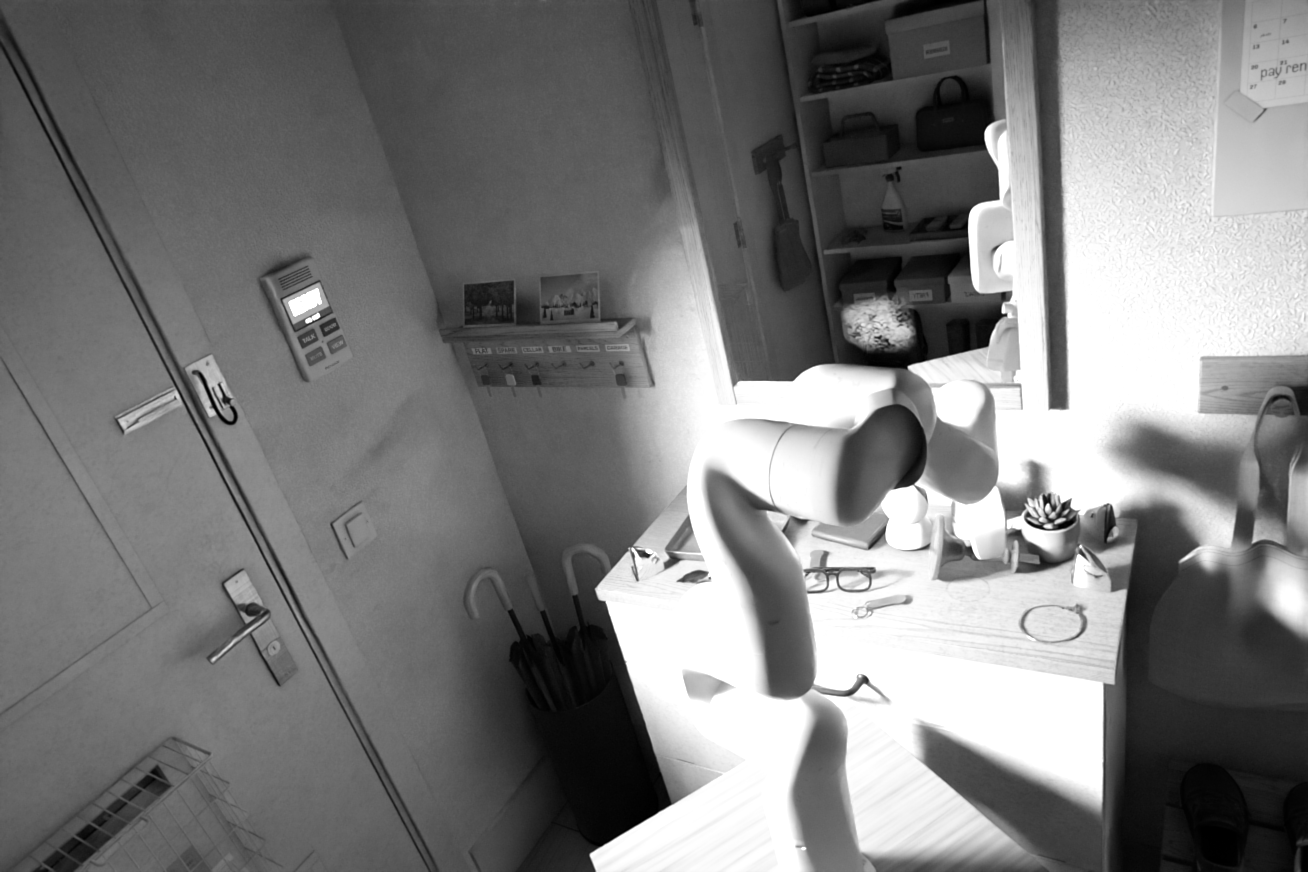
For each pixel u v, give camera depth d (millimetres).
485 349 1897
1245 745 1479
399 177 1793
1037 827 1311
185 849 1486
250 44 1521
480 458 2060
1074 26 1094
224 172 1493
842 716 889
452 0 1522
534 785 2259
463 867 2048
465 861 2054
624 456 1873
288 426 1623
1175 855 1382
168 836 1460
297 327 1602
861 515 748
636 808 2184
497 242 1750
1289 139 1033
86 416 1325
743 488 794
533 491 2081
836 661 1347
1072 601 1233
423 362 1897
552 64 1489
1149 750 1581
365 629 1795
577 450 1936
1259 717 1440
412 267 1858
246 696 1573
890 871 1035
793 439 767
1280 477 1238
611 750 2084
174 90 1414
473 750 2081
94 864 1228
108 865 1379
